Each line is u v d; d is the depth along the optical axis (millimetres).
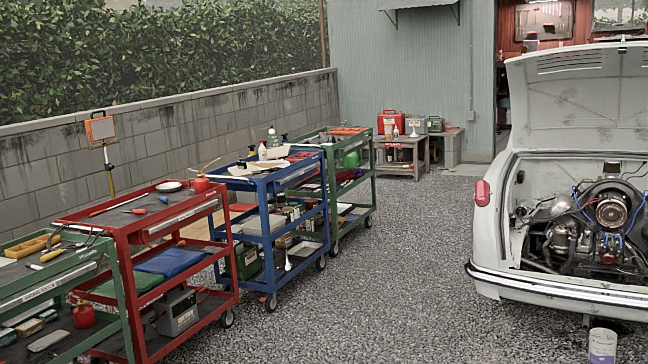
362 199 5570
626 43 2367
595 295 2528
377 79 7085
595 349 2525
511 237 2906
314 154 3651
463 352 2835
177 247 3260
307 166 3533
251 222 3415
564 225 2730
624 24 10425
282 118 6179
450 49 6570
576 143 3106
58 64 5350
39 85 5187
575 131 3081
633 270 2623
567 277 2657
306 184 4396
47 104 5143
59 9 5559
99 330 2353
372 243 4382
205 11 7136
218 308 3065
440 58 6655
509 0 11565
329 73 7118
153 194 3083
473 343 2907
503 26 11749
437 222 4755
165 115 4576
